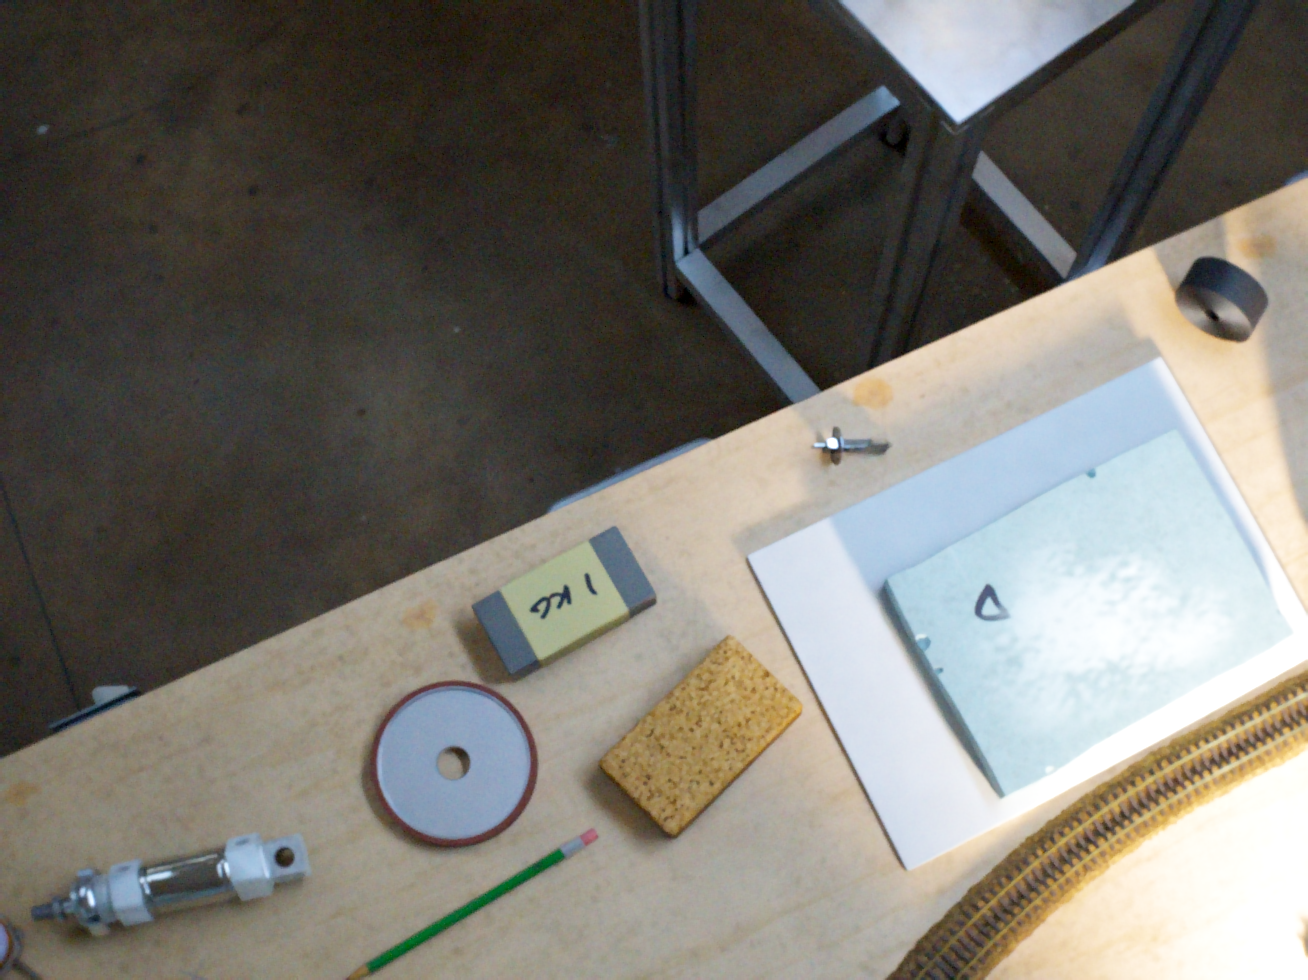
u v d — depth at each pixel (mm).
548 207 2279
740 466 1076
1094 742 1000
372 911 1004
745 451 1079
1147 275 1107
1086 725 1003
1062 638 1017
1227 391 1084
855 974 988
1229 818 1007
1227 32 1463
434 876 1009
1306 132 2294
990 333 1098
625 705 1036
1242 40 2337
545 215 2276
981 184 2126
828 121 2155
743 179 2285
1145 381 1082
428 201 2286
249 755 1031
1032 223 2110
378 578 2143
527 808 1020
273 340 2235
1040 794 1011
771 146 2298
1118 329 1097
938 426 1081
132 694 1185
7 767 1031
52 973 994
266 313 2246
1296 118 2301
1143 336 1095
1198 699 1024
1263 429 1076
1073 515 1039
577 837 1008
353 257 2266
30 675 2115
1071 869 995
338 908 1004
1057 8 1211
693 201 1977
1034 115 2306
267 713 1038
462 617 1053
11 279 2271
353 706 1039
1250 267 1108
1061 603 1022
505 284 2250
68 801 1025
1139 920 992
